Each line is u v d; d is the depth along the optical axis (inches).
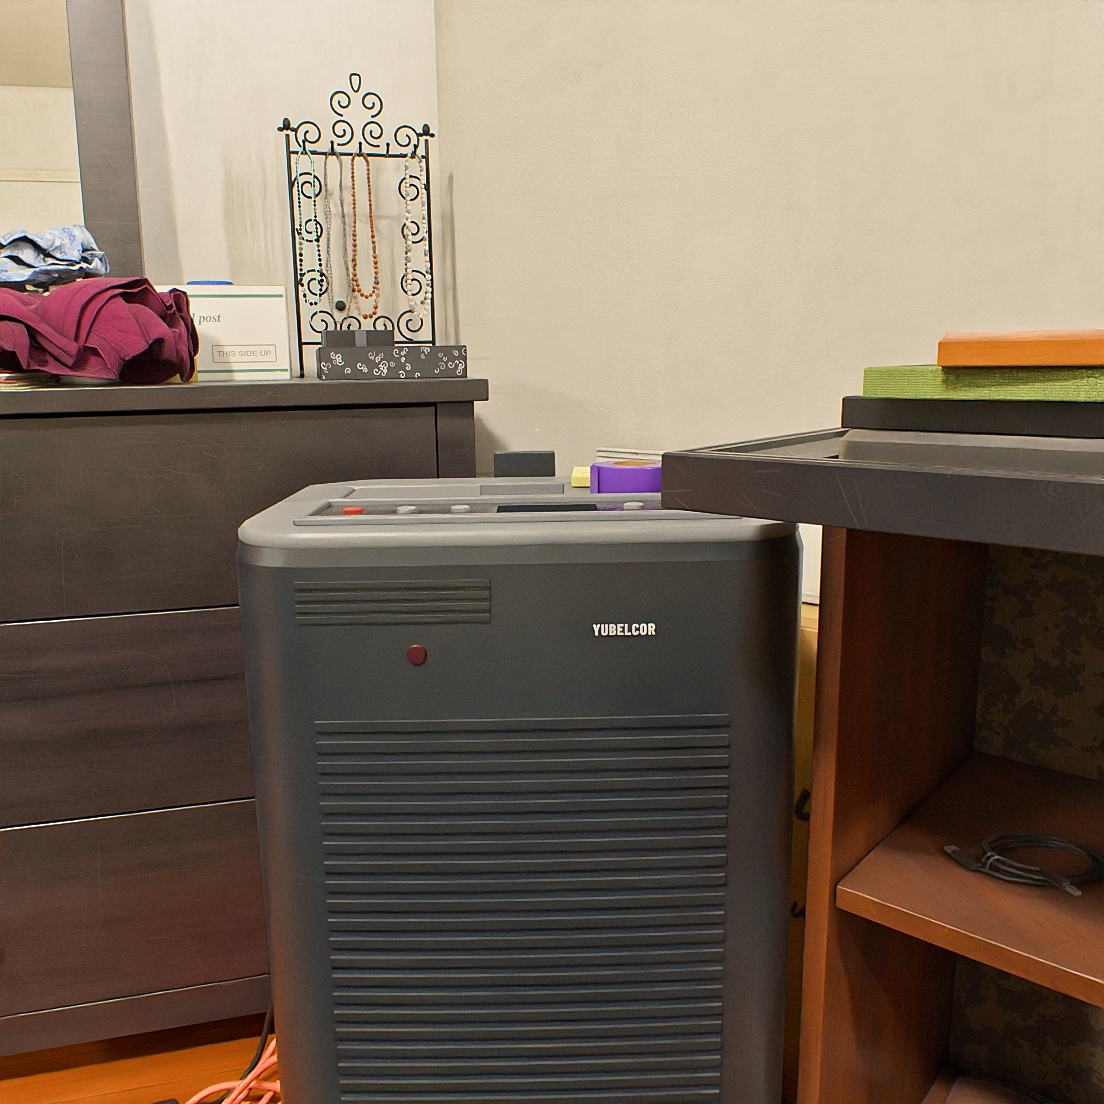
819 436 24.94
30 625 40.71
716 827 26.09
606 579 24.79
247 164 56.07
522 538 24.68
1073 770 34.74
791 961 44.08
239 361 46.86
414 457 43.58
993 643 35.95
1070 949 24.49
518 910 26.39
